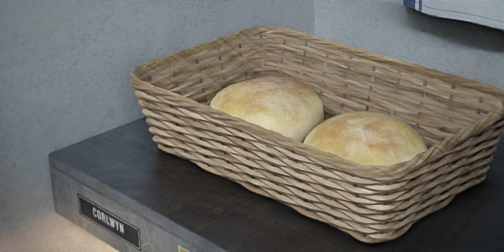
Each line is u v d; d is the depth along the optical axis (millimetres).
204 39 959
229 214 724
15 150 823
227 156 754
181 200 746
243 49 915
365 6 1018
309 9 1069
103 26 862
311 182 687
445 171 695
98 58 866
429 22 961
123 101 899
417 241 682
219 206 736
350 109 870
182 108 766
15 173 828
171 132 800
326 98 888
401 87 827
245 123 710
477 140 711
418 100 815
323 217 698
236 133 721
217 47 896
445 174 700
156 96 784
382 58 842
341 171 654
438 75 801
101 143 849
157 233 734
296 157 680
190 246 706
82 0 839
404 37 990
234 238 690
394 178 638
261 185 738
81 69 855
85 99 866
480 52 925
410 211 677
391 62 836
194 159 796
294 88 831
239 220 715
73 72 849
